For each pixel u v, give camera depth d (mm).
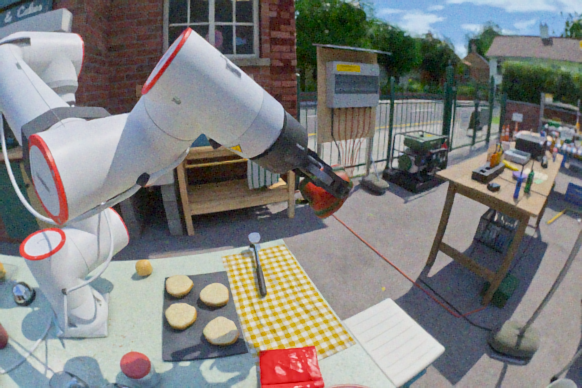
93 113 208
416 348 574
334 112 2516
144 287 496
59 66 352
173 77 191
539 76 3785
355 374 277
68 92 387
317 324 413
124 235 472
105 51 1803
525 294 748
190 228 1923
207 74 206
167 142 234
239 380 281
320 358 326
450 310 928
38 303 316
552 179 845
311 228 2054
